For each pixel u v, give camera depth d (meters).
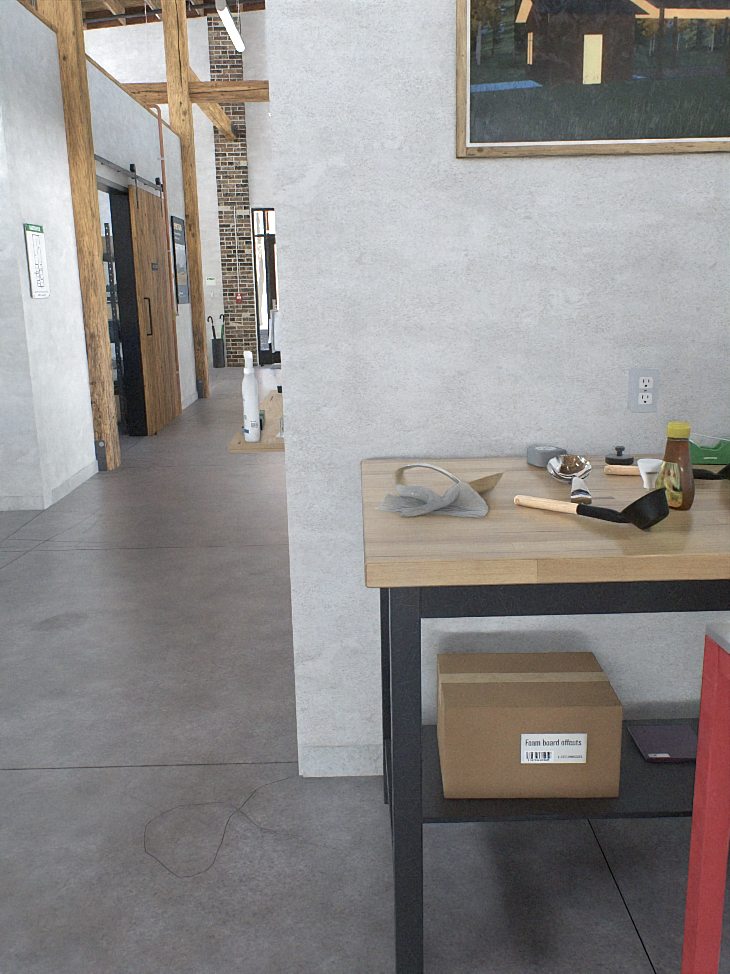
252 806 2.266
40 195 5.465
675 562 1.349
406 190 2.057
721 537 1.428
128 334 7.824
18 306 5.132
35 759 2.519
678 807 1.858
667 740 2.109
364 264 2.095
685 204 2.070
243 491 5.765
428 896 1.919
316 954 1.760
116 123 7.286
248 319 14.674
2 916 1.888
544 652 2.329
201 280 10.486
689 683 2.354
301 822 2.194
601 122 2.006
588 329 2.135
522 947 1.766
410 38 1.982
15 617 3.623
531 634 2.317
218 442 7.614
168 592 3.879
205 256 14.525
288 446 2.194
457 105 1.987
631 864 2.008
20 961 1.759
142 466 6.657
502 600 1.408
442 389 2.165
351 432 2.188
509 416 2.183
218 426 8.493
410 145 2.034
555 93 1.990
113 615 3.620
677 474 1.580
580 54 1.972
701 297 2.120
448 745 1.877
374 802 2.271
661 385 2.169
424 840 2.112
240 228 14.334
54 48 5.792
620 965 1.714
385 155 2.039
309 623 2.304
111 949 1.786
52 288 5.641
